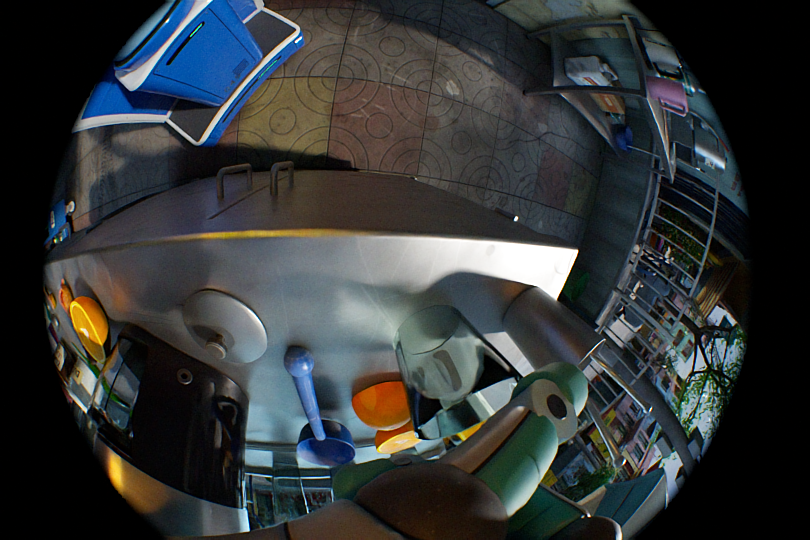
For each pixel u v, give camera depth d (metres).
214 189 0.279
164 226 0.102
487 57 0.676
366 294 0.150
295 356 0.146
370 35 0.541
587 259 1.522
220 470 0.078
